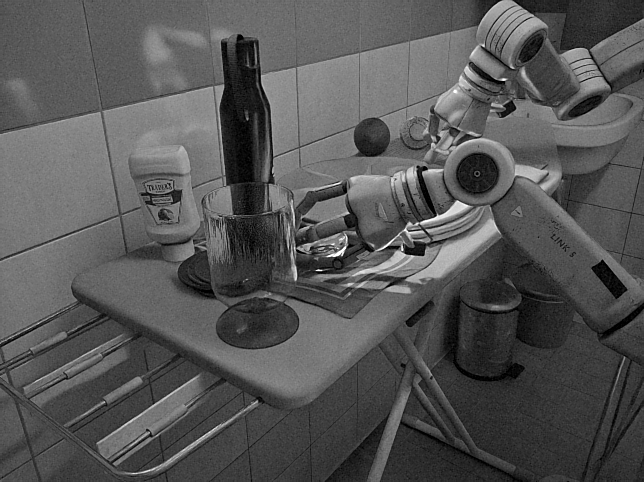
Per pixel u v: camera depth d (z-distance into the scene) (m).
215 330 0.633
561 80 0.924
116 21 0.776
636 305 0.557
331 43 1.136
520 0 1.795
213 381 0.629
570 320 2.016
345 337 0.616
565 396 1.834
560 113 1.005
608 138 1.489
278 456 1.354
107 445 0.535
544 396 1.833
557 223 0.569
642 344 0.559
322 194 0.665
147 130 0.855
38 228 0.761
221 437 1.170
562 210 0.578
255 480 1.304
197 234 0.855
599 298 0.568
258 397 0.557
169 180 0.727
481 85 0.808
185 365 1.038
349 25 1.166
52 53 0.720
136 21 0.798
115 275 0.749
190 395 0.606
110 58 0.782
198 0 0.869
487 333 1.827
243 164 0.771
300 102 1.107
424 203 0.611
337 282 0.719
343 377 1.506
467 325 1.859
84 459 0.914
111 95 0.796
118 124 0.815
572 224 0.569
